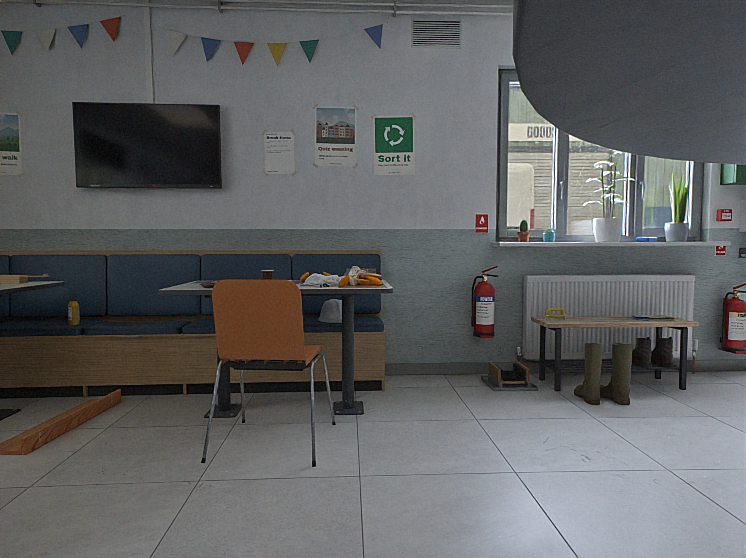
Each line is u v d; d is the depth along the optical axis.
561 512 1.873
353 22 3.650
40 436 2.507
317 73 3.659
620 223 3.683
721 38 0.150
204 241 3.692
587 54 0.161
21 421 2.868
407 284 3.787
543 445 2.490
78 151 3.530
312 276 2.840
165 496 2.000
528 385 3.429
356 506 1.914
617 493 2.017
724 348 3.832
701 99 0.213
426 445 2.488
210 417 2.335
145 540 1.707
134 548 1.664
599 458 2.343
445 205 3.765
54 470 2.242
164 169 3.566
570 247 3.833
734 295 3.812
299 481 2.116
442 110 3.721
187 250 3.678
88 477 2.170
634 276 3.759
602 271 3.857
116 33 3.573
